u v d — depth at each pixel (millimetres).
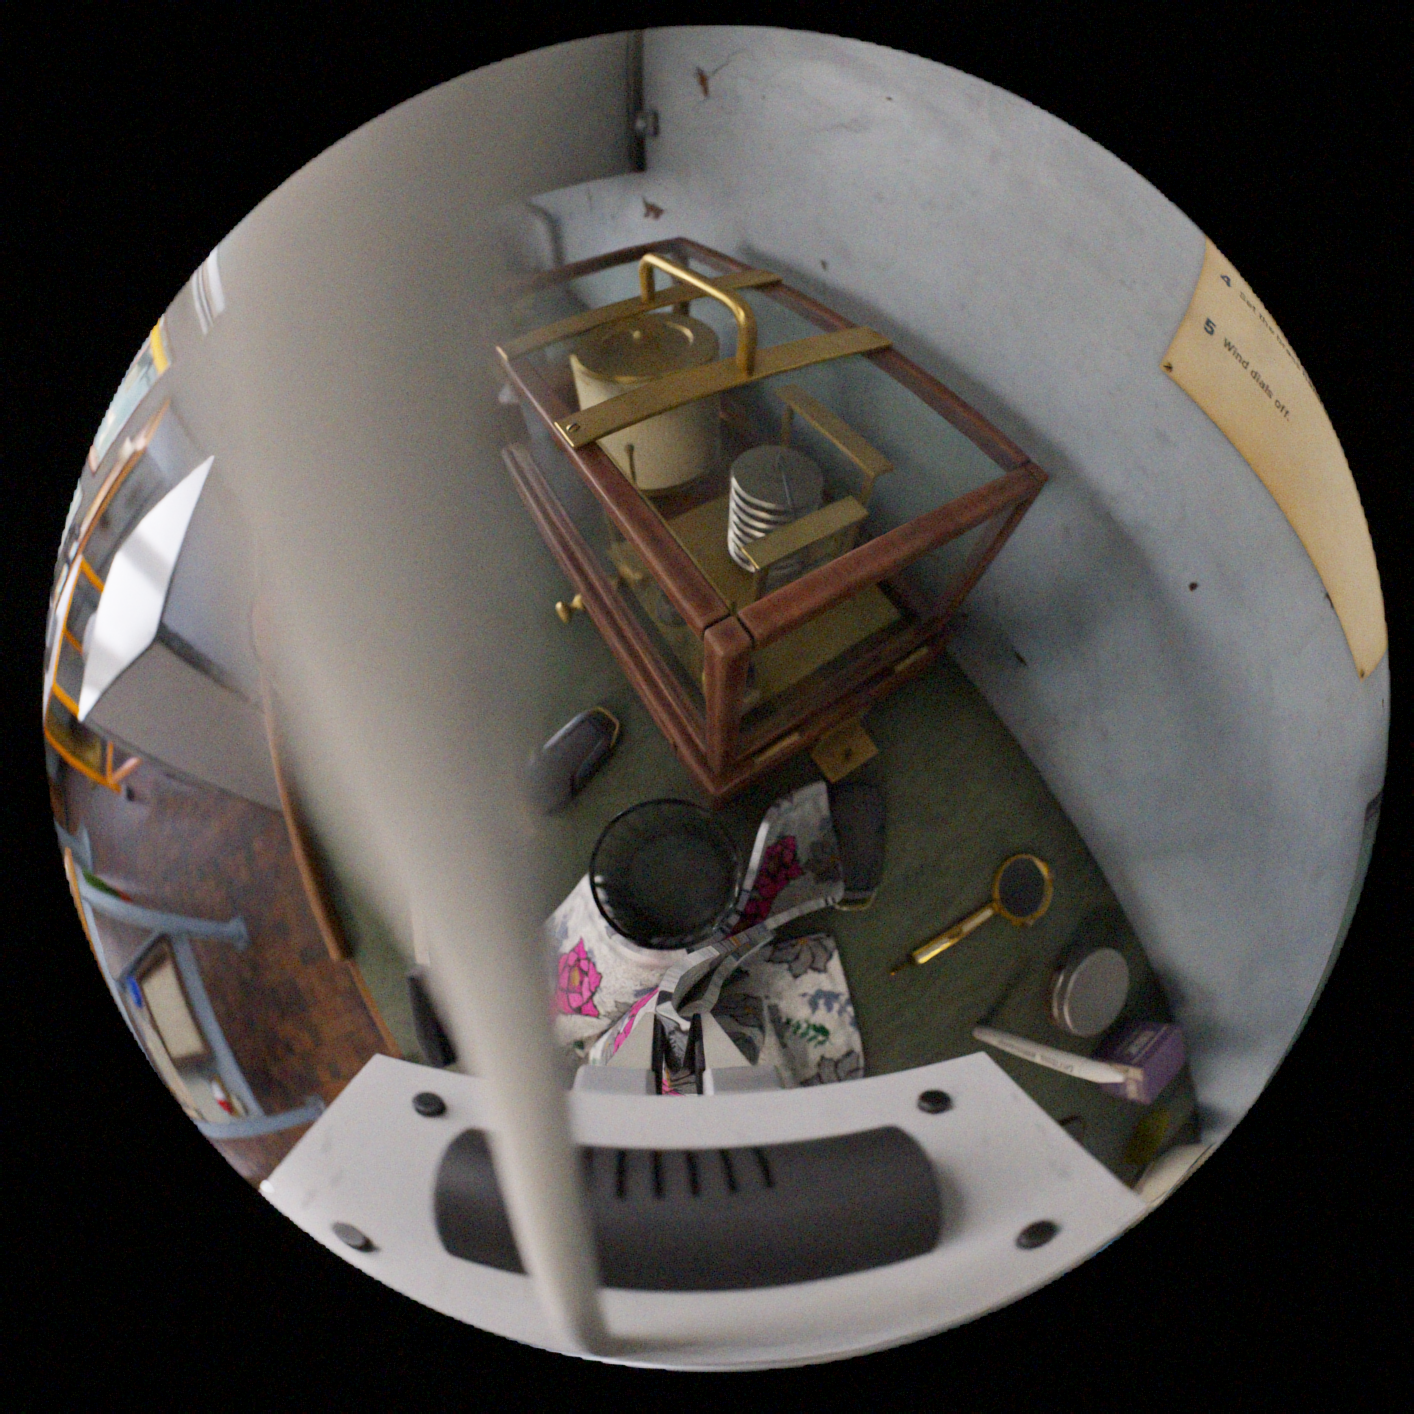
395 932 283
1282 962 126
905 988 277
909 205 161
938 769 331
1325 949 77
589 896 247
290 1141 719
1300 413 55
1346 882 72
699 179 252
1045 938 284
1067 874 300
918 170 138
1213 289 61
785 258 259
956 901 297
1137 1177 170
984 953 283
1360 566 51
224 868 1077
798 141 168
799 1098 73
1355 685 73
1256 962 154
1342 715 86
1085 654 246
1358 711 72
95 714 398
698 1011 127
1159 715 210
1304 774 118
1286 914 130
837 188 184
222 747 722
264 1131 509
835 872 286
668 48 115
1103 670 238
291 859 1116
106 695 401
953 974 279
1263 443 88
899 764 332
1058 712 287
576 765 314
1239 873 172
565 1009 217
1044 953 280
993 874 303
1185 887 221
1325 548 75
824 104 129
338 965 1017
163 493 909
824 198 196
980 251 154
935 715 345
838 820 303
